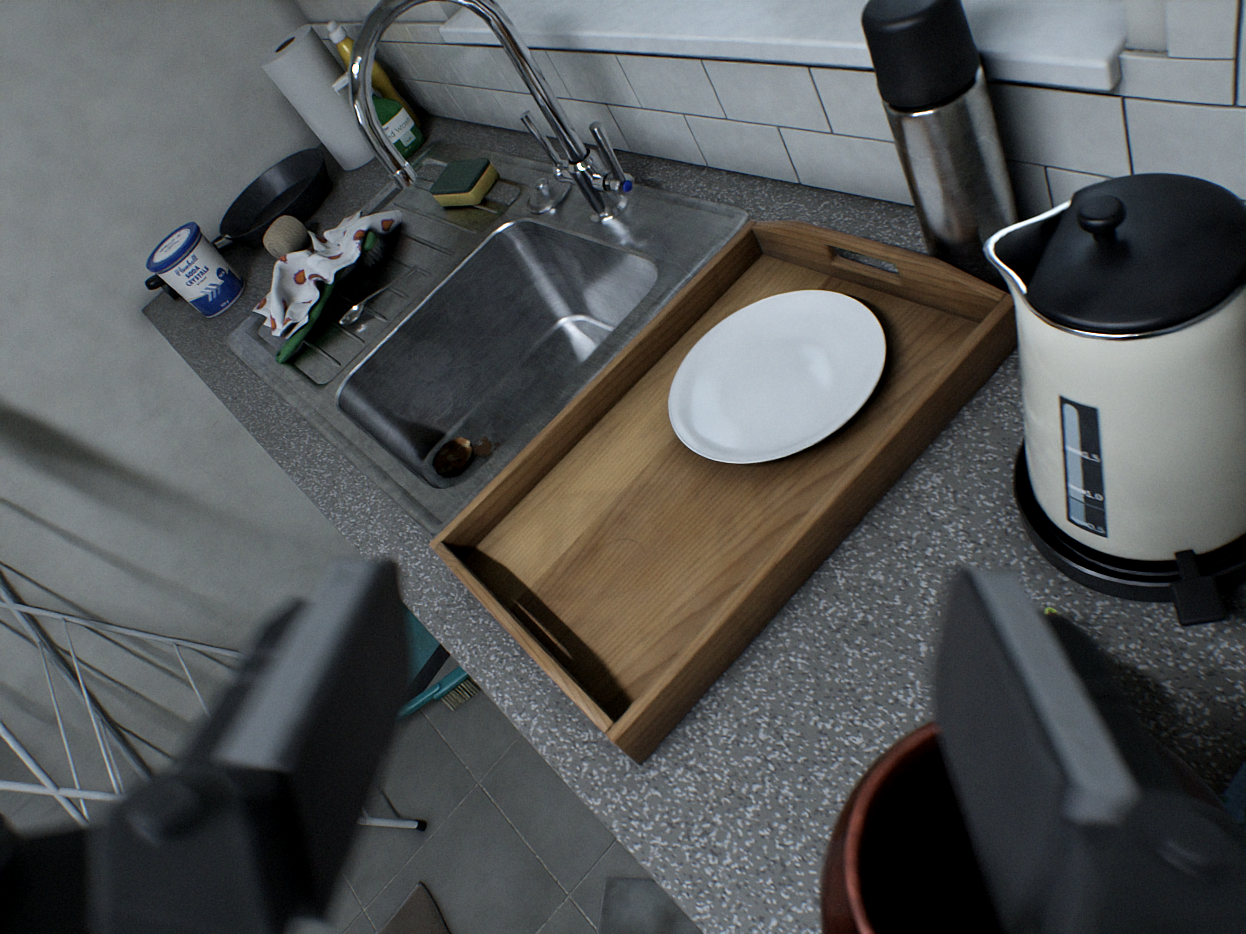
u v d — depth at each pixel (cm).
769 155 101.0
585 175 111.1
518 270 132.1
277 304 140.4
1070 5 65.9
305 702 9.0
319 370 129.5
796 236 87.8
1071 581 60.6
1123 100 63.7
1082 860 7.6
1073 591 60.2
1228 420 47.7
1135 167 67.0
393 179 98.8
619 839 65.0
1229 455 49.2
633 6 103.5
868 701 62.4
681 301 91.9
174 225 177.4
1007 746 9.1
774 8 87.2
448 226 137.5
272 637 10.6
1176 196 47.0
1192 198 46.4
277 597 220.3
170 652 209.3
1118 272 45.8
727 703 67.4
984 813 9.7
